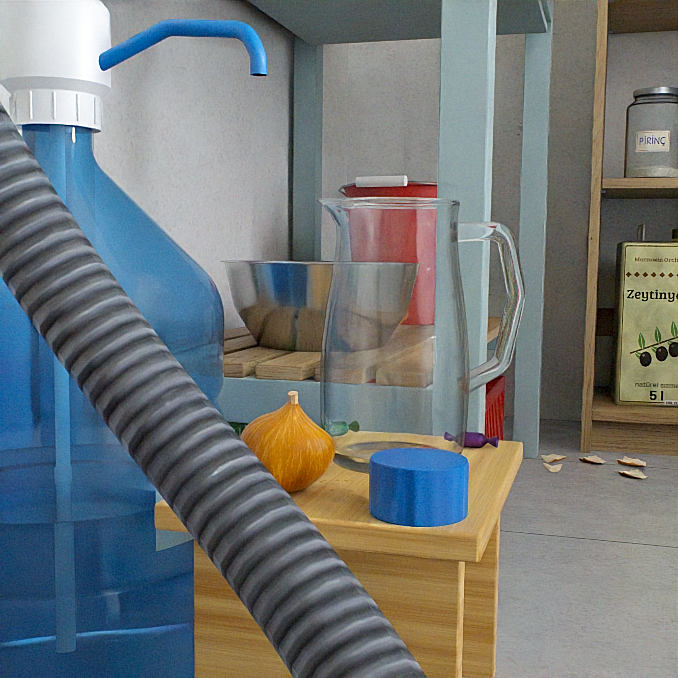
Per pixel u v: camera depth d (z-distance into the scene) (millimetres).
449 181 827
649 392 1722
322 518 558
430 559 567
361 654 300
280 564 321
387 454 577
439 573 566
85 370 360
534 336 1615
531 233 1601
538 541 1161
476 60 811
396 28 1547
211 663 616
